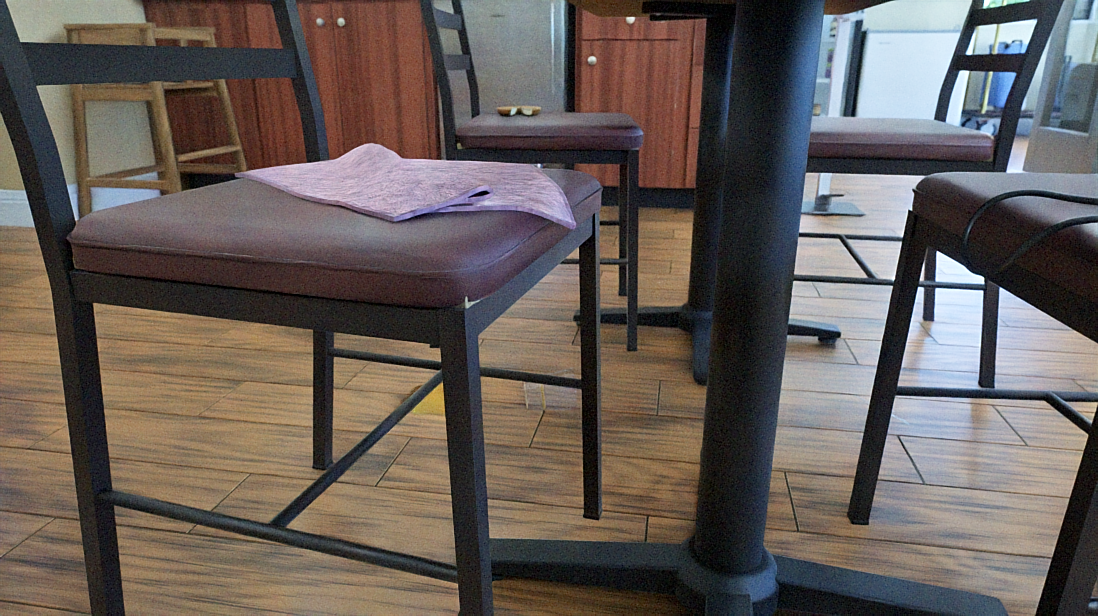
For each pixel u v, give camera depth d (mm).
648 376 1446
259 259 533
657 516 1003
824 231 2680
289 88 3143
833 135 1307
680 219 2882
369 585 869
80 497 696
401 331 529
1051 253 566
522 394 1367
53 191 596
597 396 931
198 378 1436
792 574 807
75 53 631
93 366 656
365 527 977
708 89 1479
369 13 2977
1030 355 1550
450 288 504
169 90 3090
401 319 526
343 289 521
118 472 1107
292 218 577
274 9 891
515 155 1450
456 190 612
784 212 659
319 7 3006
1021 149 5184
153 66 717
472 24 2939
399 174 699
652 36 2810
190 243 554
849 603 789
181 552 927
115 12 3014
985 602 795
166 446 1182
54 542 946
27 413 1293
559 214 636
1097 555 533
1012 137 1251
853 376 1446
